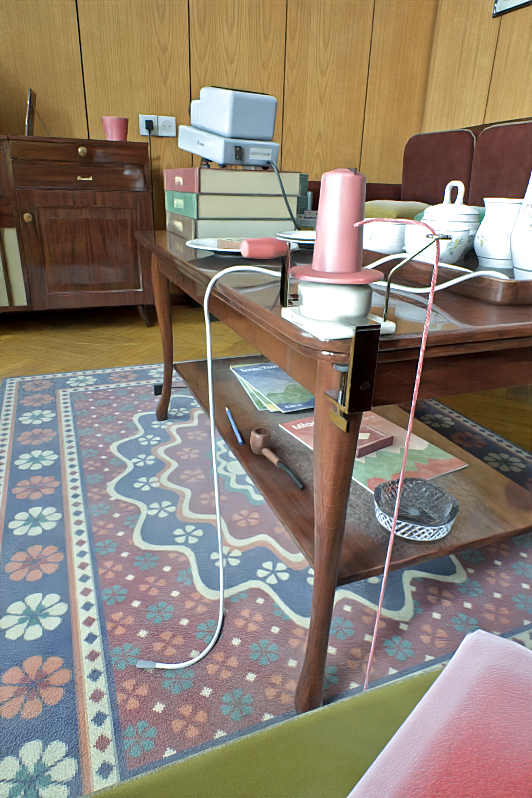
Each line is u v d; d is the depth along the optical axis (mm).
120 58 2274
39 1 2101
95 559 890
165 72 2358
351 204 402
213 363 1346
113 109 2335
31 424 1367
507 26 2331
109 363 1851
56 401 1511
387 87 2768
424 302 555
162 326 1295
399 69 2757
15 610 780
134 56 2291
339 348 420
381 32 2651
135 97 2350
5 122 2205
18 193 1916
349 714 203
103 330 2251
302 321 432
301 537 693
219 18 2360
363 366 415
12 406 1470
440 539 697
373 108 2781
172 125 2440
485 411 1547
